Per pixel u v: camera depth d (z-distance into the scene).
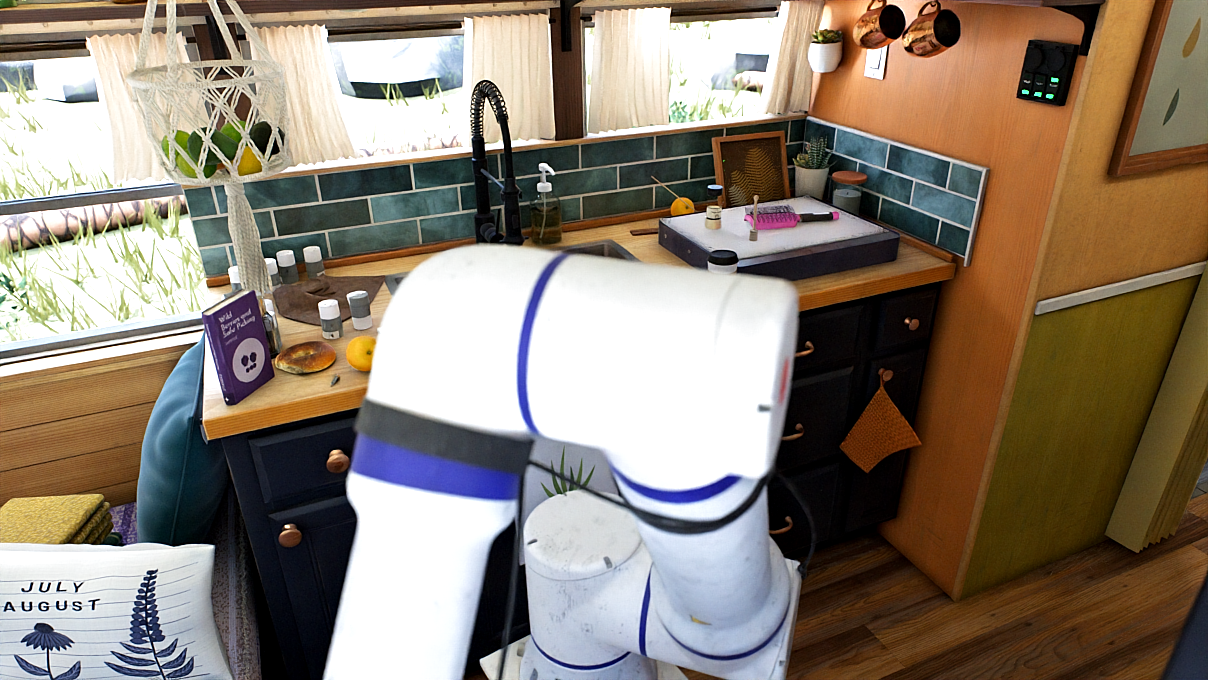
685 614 0.831
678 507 0.542
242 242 1.548
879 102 2.034
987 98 1.733
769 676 0.910
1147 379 2.057
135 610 1.267
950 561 2.119
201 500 1.526
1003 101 1.697
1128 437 2.142
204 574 1.305
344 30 1.700
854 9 2.053
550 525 1.017
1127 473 2.223
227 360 1.316
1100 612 2.090
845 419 1.994
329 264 1.902
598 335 0.445
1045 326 1.784
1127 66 1.544
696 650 0.858
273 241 1.843
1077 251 1.719
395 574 0.476
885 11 1.857
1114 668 1.931
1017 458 1.963
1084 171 1.620
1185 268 1.897
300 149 1.766
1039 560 2.225
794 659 1.967
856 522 2.187
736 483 0.538
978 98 1.754
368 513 0.484
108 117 1.578
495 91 1.669
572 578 0.955
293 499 1.478
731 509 0.567
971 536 2.025
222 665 1.371
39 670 1.290
